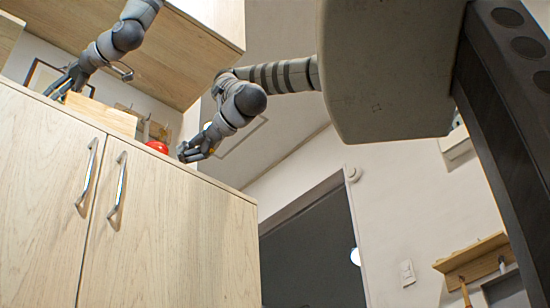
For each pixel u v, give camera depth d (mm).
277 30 2433
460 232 2041
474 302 1874
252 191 3413
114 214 858
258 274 1055
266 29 2424
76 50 1462
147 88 1627
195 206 1015
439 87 995
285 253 4333
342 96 1012
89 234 803
